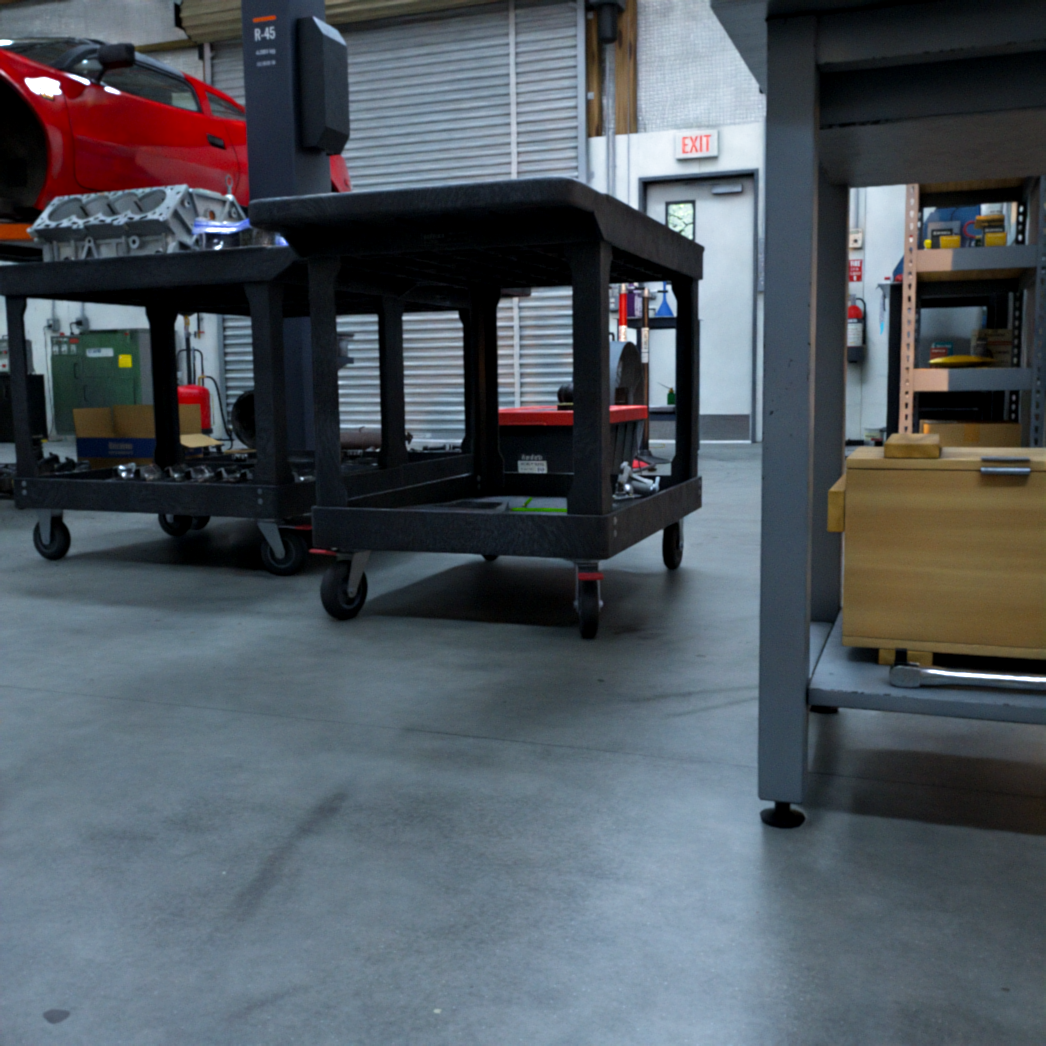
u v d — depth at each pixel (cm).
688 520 391.8
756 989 90.8
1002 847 117.5
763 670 121.6
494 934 100.4
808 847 118.1
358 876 112.6
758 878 111.0
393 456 334.8
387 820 126.9
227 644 213.9
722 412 863.0
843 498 129.9
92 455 662.0
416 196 192.2
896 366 483.4
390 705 172.1
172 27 996.6
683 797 132.7
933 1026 85.3
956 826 123.1
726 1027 85.6
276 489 280.2
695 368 287.2
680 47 842.9
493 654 203.3
